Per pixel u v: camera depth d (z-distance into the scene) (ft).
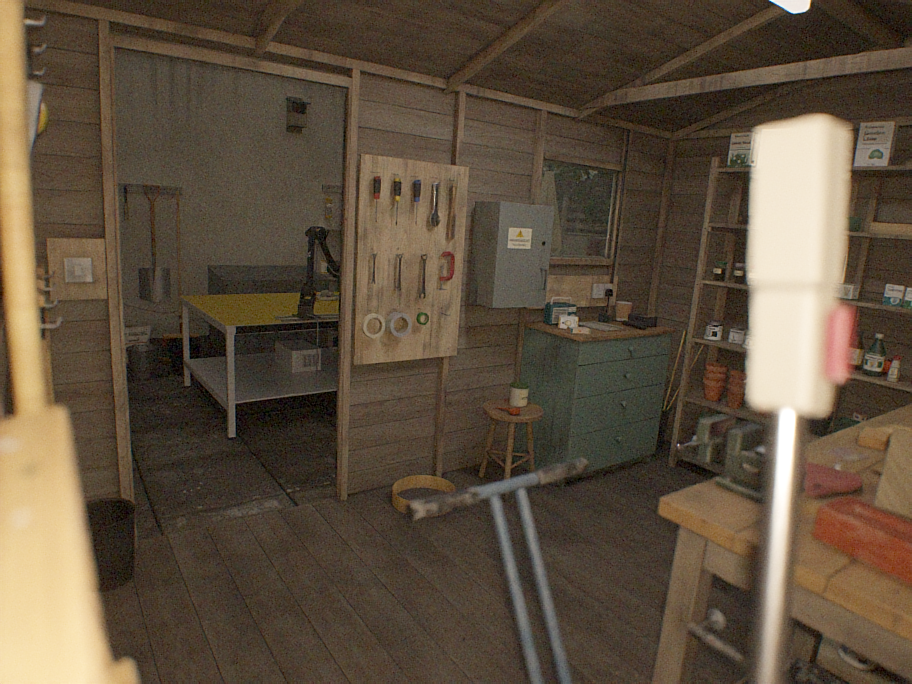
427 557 8.111
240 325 11.336
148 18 6.645
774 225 1.330
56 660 0.685
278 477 10.262
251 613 6.712
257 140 17.336
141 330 16.131
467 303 10.346
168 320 16.948
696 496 3.947
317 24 7.237
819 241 1.268
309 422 13.024
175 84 15.782
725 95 10.680
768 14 7.829
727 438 4.146
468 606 7.121
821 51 9.234
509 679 5.987
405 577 7.620
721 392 11.284
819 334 1.298
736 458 4.126
